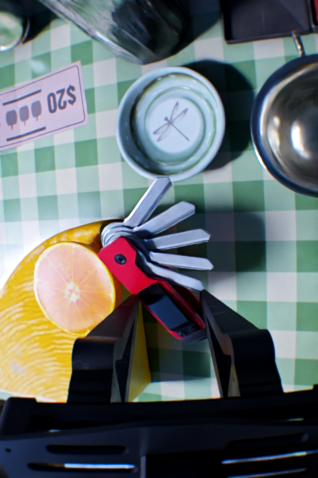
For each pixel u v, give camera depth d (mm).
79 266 277
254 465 147
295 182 237
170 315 236
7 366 365
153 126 334
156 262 228
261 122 241
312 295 307
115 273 232
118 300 274
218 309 212
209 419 132
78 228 315
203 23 313
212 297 227
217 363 207
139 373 355
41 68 383
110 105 357
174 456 139
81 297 280
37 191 401
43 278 291
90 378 167
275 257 315
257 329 188
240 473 149
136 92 325
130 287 235
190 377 358
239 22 298
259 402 152
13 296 347
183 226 343
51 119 384
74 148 377
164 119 329
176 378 364
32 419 153
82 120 370
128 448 138
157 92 326
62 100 376
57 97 378
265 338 172
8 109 402
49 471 148
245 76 306
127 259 224
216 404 153
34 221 408
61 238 319
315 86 251
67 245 278
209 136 313
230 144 318
